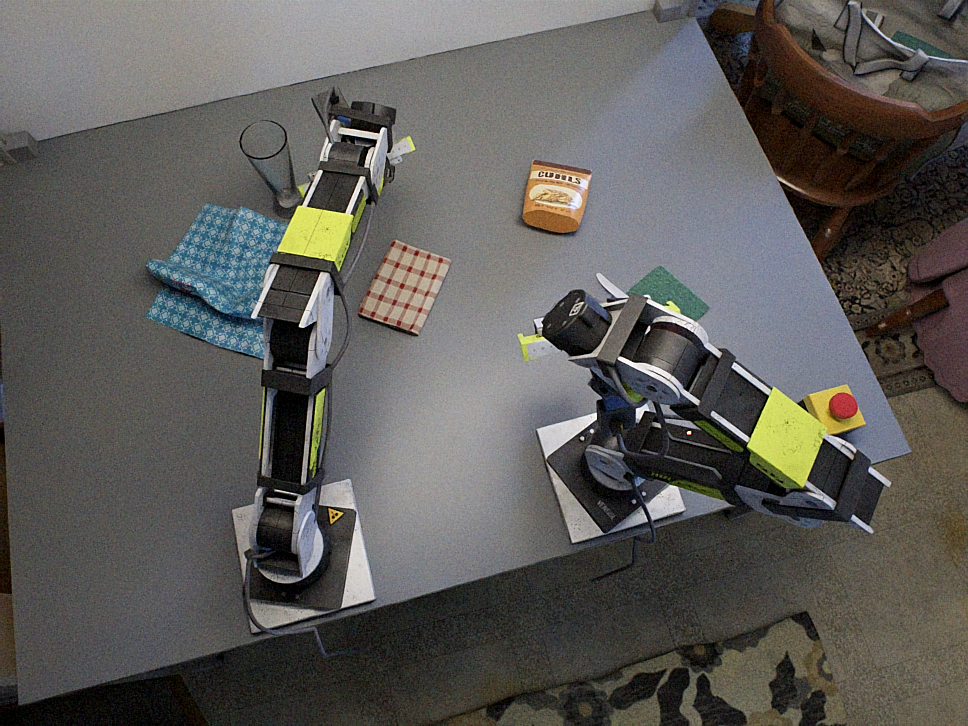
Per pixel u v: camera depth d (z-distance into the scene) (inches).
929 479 72.80
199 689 65.53
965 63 48.90
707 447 33.31
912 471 73.10
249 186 50.50
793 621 67.39
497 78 54.02
